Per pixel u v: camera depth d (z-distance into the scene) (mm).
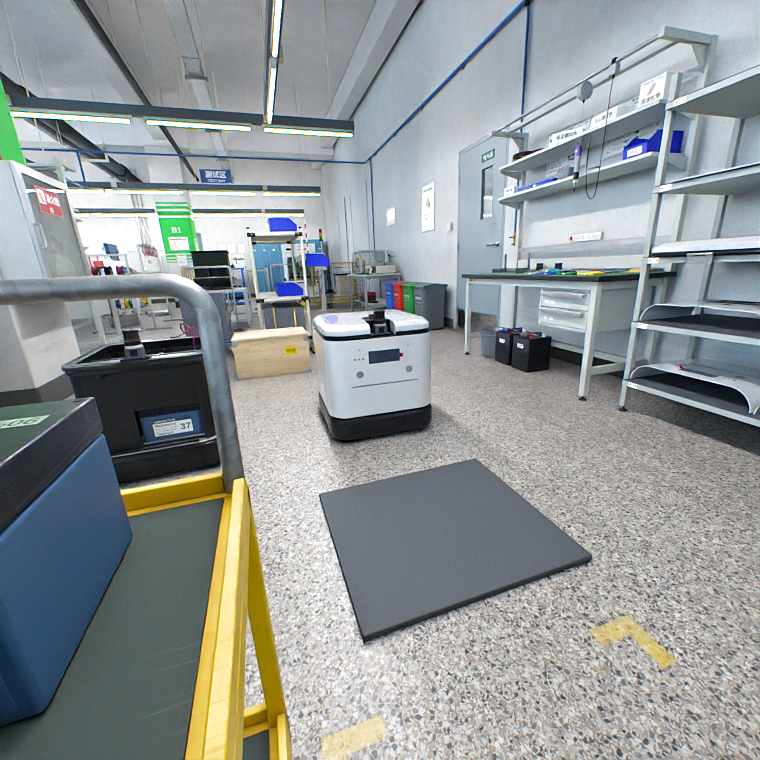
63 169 3437
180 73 6920
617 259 2523
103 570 305
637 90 2337
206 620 282
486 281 3108
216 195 11570
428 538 1170
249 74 7056
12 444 237
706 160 2036
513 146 3465
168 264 9622
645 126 2254
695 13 1998
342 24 5719
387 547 1140
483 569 1043
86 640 267
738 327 1674
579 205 2857
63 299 365
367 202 7945
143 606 292
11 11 5151
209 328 403
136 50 6159
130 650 258
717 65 1937
